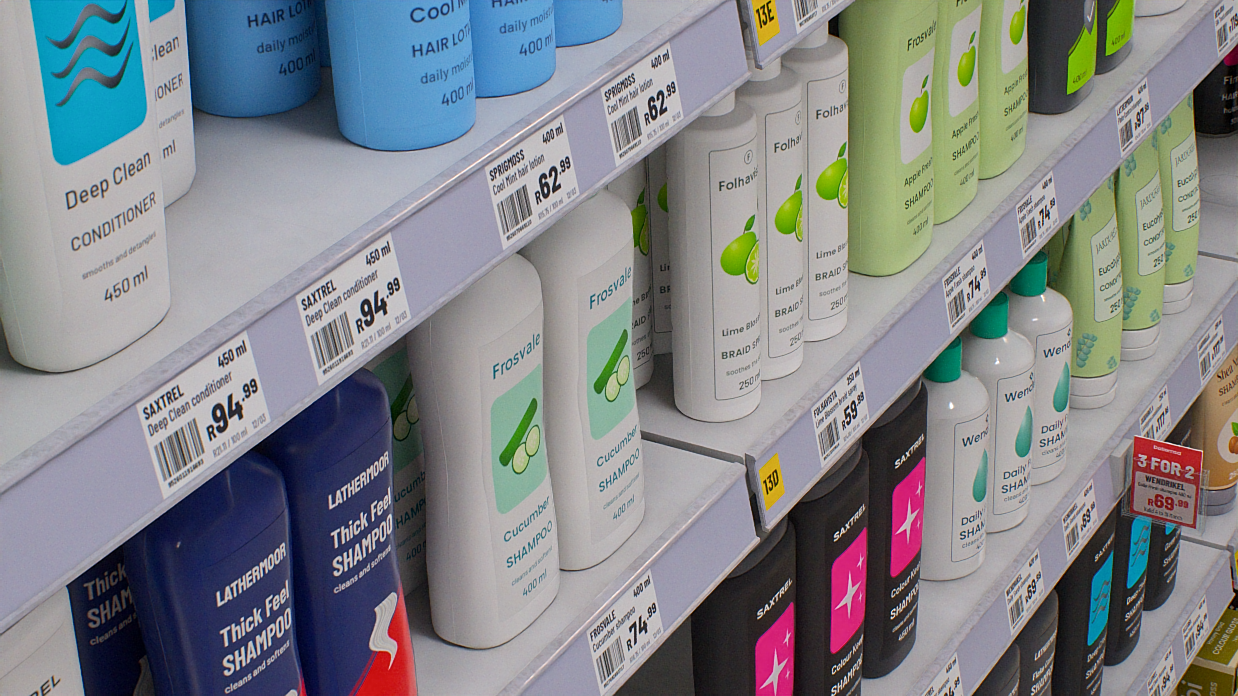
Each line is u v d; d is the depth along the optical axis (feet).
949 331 4.871
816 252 4.508
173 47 3.131
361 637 3.423
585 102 3.488
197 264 3.044
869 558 5.099
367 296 3.102
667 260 4.487
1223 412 7.317
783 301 4.408
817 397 4.416
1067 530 5.857
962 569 5.575
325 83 3.542
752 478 4.262
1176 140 6.432
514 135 3.343
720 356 4.286
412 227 3.171
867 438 4.960
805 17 4.008
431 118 3.304
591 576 3.944
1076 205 5.369
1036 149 5.314
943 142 4.928
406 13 3.227
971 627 5.421
